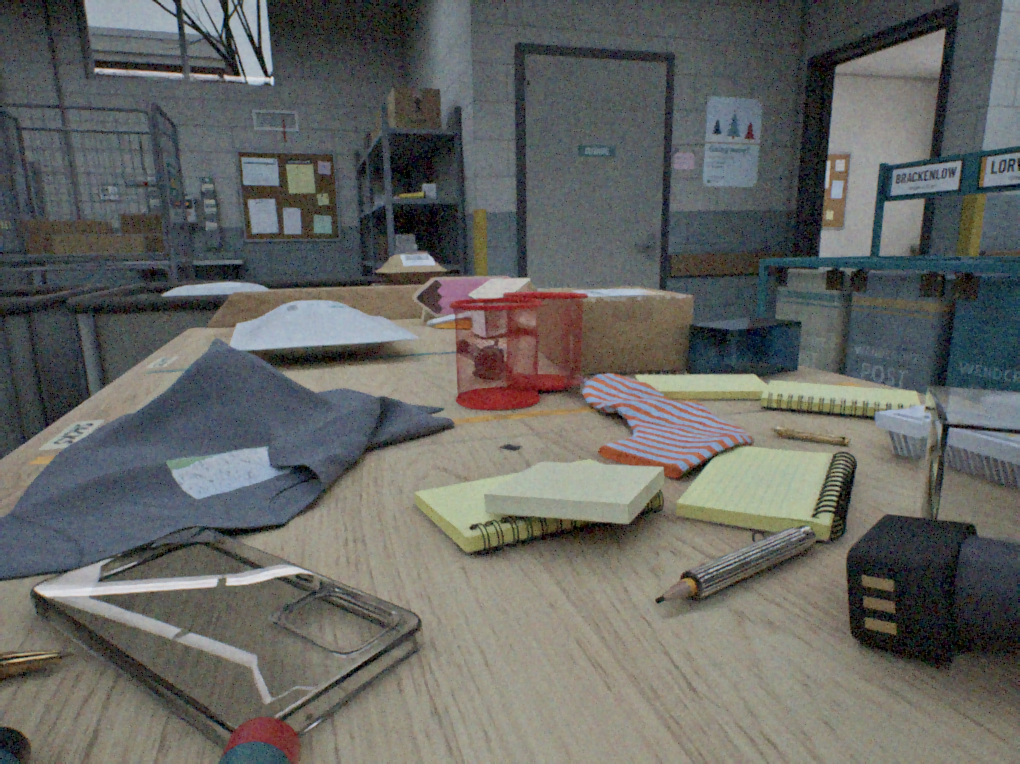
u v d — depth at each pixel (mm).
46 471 461
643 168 4057
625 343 770
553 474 374
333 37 5538
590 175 3969
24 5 4918
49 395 1427
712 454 441
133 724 216
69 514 381
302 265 5823
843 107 7071
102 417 616
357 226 5890
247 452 460
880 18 3645
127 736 211
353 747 204
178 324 1392
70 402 1534
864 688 227
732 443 456
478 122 3730
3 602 293
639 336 771
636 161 4035
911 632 234
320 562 323
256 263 5713
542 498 327
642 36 3903
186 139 5379
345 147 5733
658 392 628
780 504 358
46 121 5092
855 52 3857
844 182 7249
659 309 768
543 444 508
